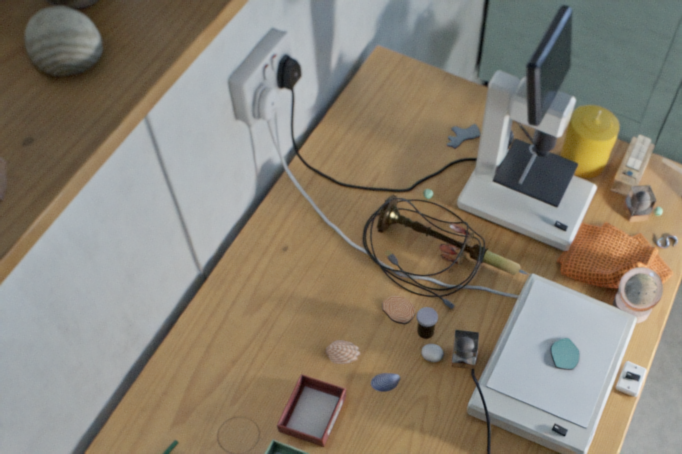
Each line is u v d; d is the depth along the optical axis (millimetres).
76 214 939
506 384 1240
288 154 1444
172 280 1229
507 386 1239
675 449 2144
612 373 1277
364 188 1409
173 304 1263
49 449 1088
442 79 1556
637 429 2154
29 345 954
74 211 933
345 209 1390
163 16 713
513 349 1269
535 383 1248
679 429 2172
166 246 1170
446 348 1299
